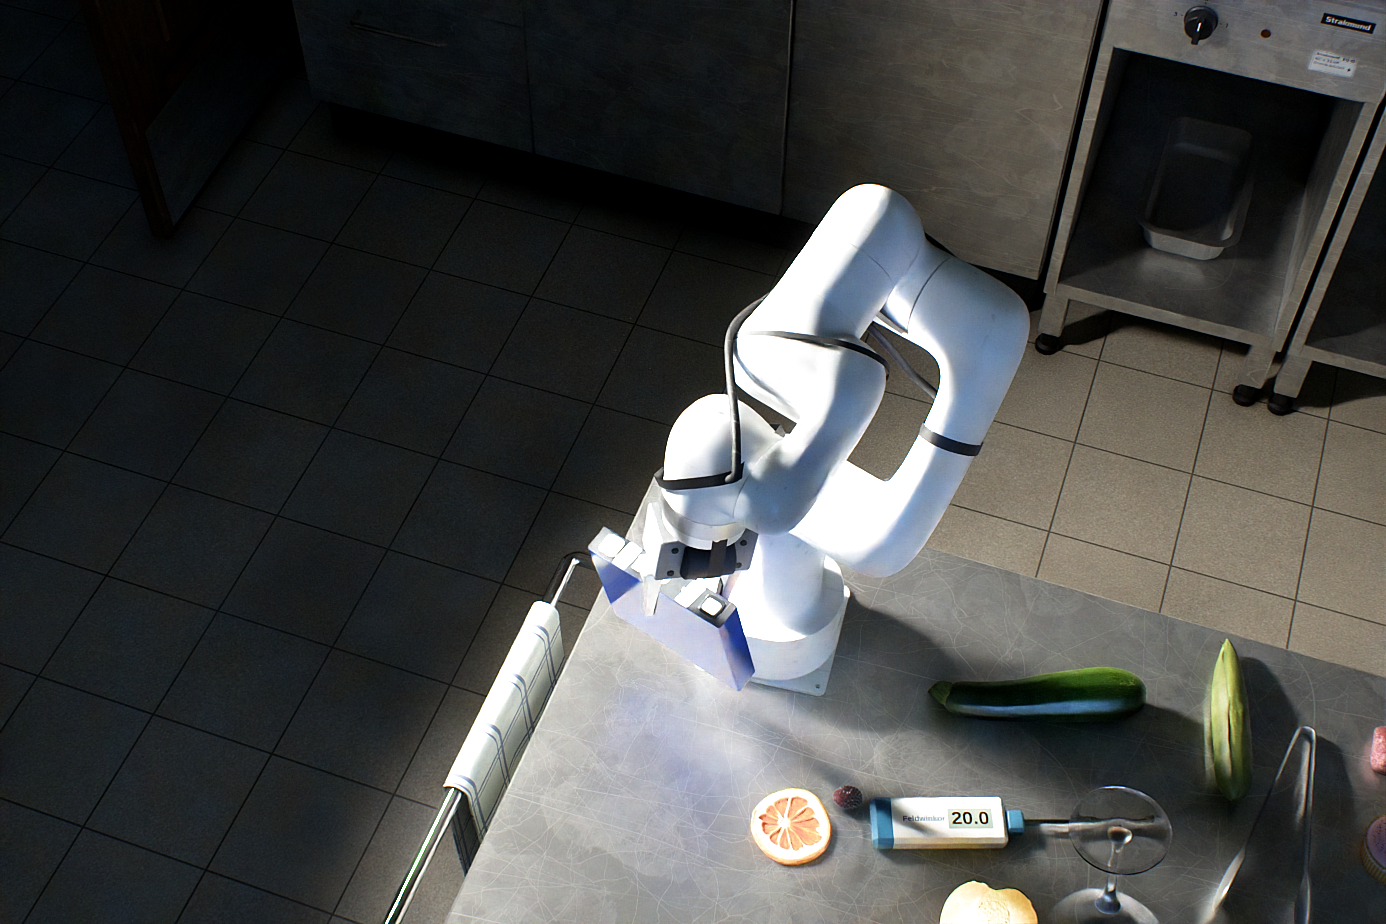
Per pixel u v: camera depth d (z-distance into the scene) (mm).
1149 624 1804
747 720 1733
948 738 1722
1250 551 2966
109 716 2755
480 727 1741
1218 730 1702
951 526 2992
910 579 1835
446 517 2994
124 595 2892
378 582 2912
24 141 3550
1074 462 3077
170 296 3297
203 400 3145
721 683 1758
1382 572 2942
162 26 3175
